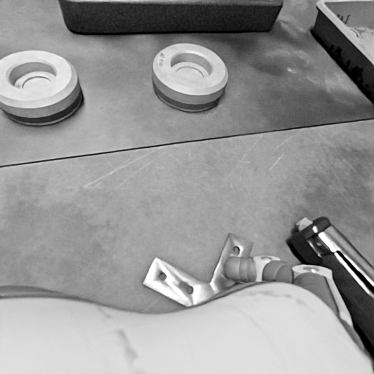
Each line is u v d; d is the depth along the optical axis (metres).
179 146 0.219
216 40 0.302
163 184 0.199
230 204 0.199
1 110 0.211
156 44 0.282
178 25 0.288
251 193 0.207
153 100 0.240
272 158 0.228
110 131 0.216
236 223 0.192
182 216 0.189
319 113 0.266
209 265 0.175
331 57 0.321
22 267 0.157
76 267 0.162
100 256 0.167
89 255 0.167
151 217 0.185
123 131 0.218
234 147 0.227
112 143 0.211
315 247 0.166
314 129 0.254
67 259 0.163
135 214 0.184
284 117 0.255
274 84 0.278
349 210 0.213
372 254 0.197
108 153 0.206
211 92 0.224
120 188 0.192
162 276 0.167
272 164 0.224
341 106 0.277
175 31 0.294
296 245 0.178
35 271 0.157
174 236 0.181
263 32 0.326
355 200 0.219
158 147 0.215
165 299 0.161
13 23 0.264
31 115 0.197
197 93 0.220
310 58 0.313
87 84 0.238
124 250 0.171
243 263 0.109
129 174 0.199
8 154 0.192
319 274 0.080
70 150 0.202
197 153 0.218
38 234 0.168
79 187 0.188
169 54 0.236
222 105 0.251
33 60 0.210
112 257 0.168
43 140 0.203
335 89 0.291
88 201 0.184
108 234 0.175
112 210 0.183
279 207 0.205
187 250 0.177
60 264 0.161
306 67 0.303
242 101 0.258
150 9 0.265
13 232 0.166
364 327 0.153
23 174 0.187
